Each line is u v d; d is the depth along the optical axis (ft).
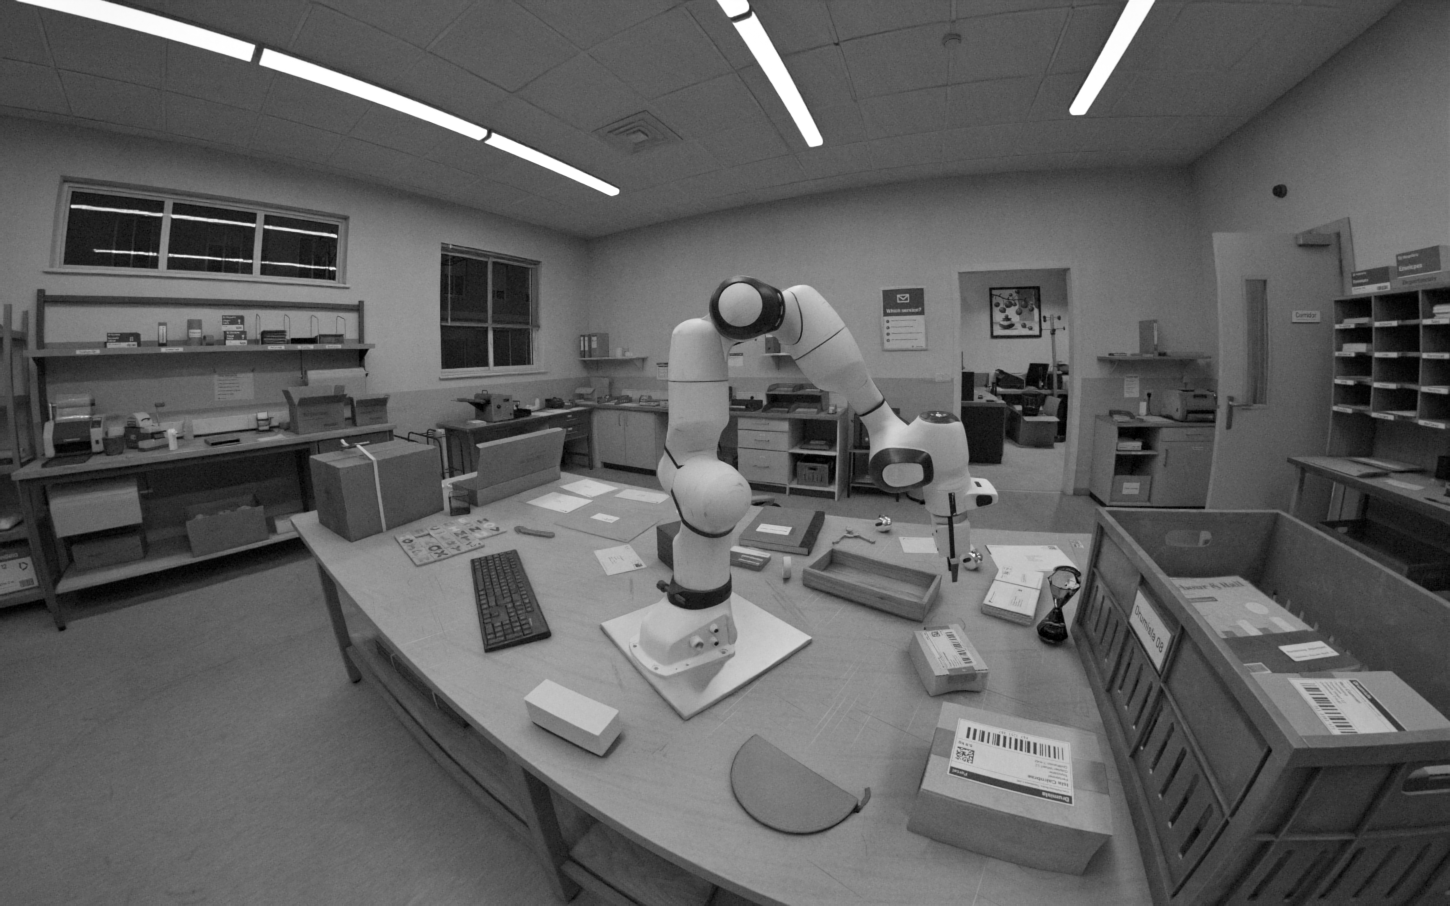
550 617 2.761
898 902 0.794
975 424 14.397
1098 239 9.192
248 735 2.793
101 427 4.252
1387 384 2.022
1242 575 1.336
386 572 3.147
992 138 8.636
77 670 2.288
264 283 7.910
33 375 3.436
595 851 2.144
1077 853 0.685
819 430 13.851
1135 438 8.461
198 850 1.370
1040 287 18.446
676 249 16.473
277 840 1.825
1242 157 5.258
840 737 1.626
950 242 11.513
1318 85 2.732
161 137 5.192
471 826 2.606
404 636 2.324
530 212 14.610
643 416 15.148
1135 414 8.864
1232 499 4.588
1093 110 6.473
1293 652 0.700
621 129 9.244
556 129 8.985
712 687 2.035
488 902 1.912
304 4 3.817
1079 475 9.764
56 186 3.502
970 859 0.876
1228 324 4.656
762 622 2.645
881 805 1.211
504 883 2.108
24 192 2.954
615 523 4.592
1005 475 12.499
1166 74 4.633
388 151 8.723
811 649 2.354
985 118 7.808
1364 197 2.419
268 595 5.647
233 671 3.640
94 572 3.620
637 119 8.825
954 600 2.649
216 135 5.939
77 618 3.079
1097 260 9.266
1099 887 0.587
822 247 13.597
